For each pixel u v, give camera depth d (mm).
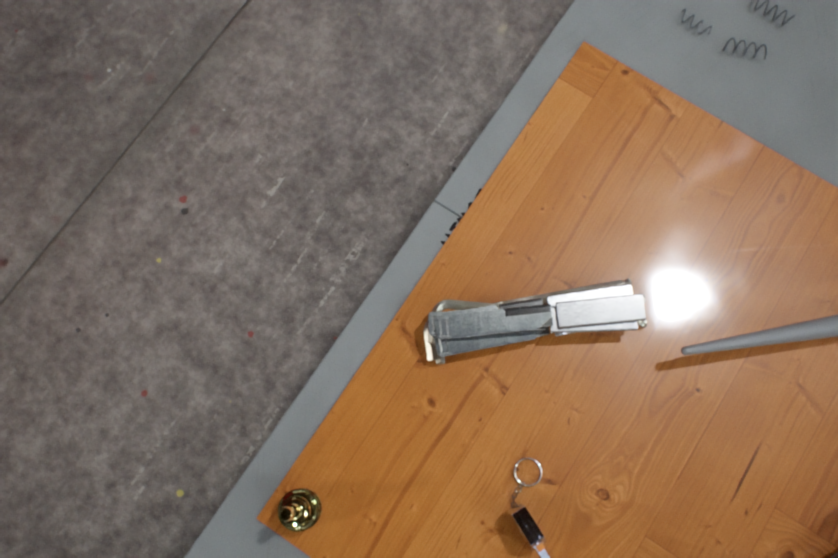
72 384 1428
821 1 740
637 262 675
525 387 649
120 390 1426
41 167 1530
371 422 641
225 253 1490
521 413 643
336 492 627
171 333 1452
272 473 632
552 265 674
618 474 632
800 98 715
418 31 1607
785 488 630
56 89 1570
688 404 646
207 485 1387
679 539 620
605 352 656
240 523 622
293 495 602
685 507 626
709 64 723
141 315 1460
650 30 731
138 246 1492
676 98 713
